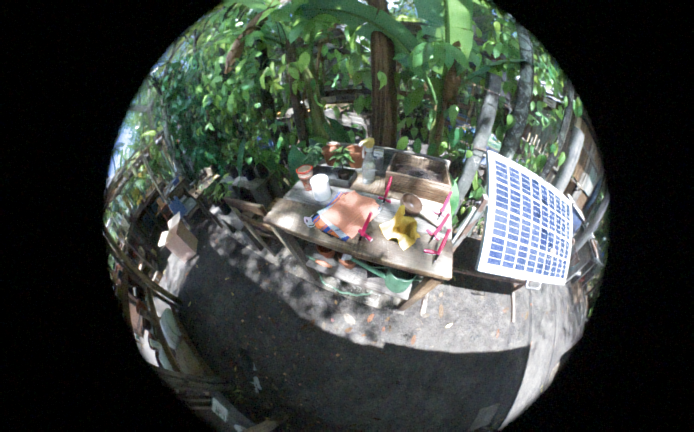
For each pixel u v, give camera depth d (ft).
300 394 1.838
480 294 3.251
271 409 1.285
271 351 2.562
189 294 3.110
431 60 1.230
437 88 2.400
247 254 4.525
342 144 2.973
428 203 2.142
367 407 1.659
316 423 1.217
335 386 2.089
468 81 1.815
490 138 5.423
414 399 1.677
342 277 2.983
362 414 1.506
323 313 3.375
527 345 1.477
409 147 9.655
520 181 1.615
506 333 2.174
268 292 3.686
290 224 1.976
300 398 1.751
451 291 3.496
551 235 1.257
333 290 3.778
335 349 2.759
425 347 2.619
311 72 2.783
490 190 1.771
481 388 1.284
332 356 2.635
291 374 2.209
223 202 3.827
